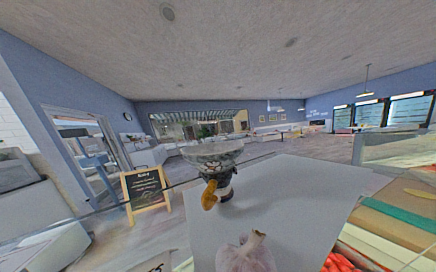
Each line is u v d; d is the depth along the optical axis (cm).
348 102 469.2
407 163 69.1
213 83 273.5
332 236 11.3
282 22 127.0
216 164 13.1
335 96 503.0
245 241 9.7
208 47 152.4
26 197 92.0
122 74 192.3
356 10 122.6
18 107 98.1
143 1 92.5
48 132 114.5
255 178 25.4
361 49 199.6
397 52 225.0
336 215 13.7
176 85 260.8
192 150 21.1
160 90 279.1
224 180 16.6
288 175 25.1
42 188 102.6
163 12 102.4
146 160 254.3
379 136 61.2
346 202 15.5
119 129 236.3
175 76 219.3
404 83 344.4
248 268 7.7
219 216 15.6
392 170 59.2
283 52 182.4
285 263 9.6
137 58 157.8
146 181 120.3
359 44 184.3
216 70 214.5
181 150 15.6
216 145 24.4
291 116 620.0
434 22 154.0
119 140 226.3
